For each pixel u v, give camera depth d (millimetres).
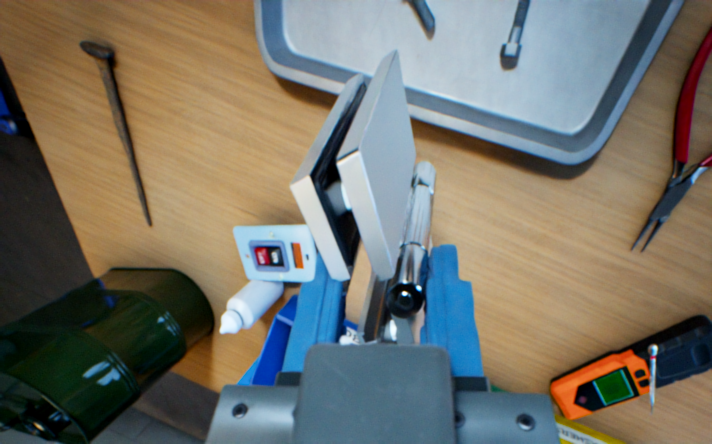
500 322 372
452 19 235
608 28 216
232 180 364
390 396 58
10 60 356
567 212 287
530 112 253
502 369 411
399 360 62
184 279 473
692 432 385
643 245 285
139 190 403
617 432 418
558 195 281
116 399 385
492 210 304
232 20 275
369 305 152
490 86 251
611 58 223
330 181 109
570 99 242
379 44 255
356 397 59
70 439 404
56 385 332
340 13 251
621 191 267
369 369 62
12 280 2011
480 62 244
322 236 112
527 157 272
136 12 292
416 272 123
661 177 254
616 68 224
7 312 2288
